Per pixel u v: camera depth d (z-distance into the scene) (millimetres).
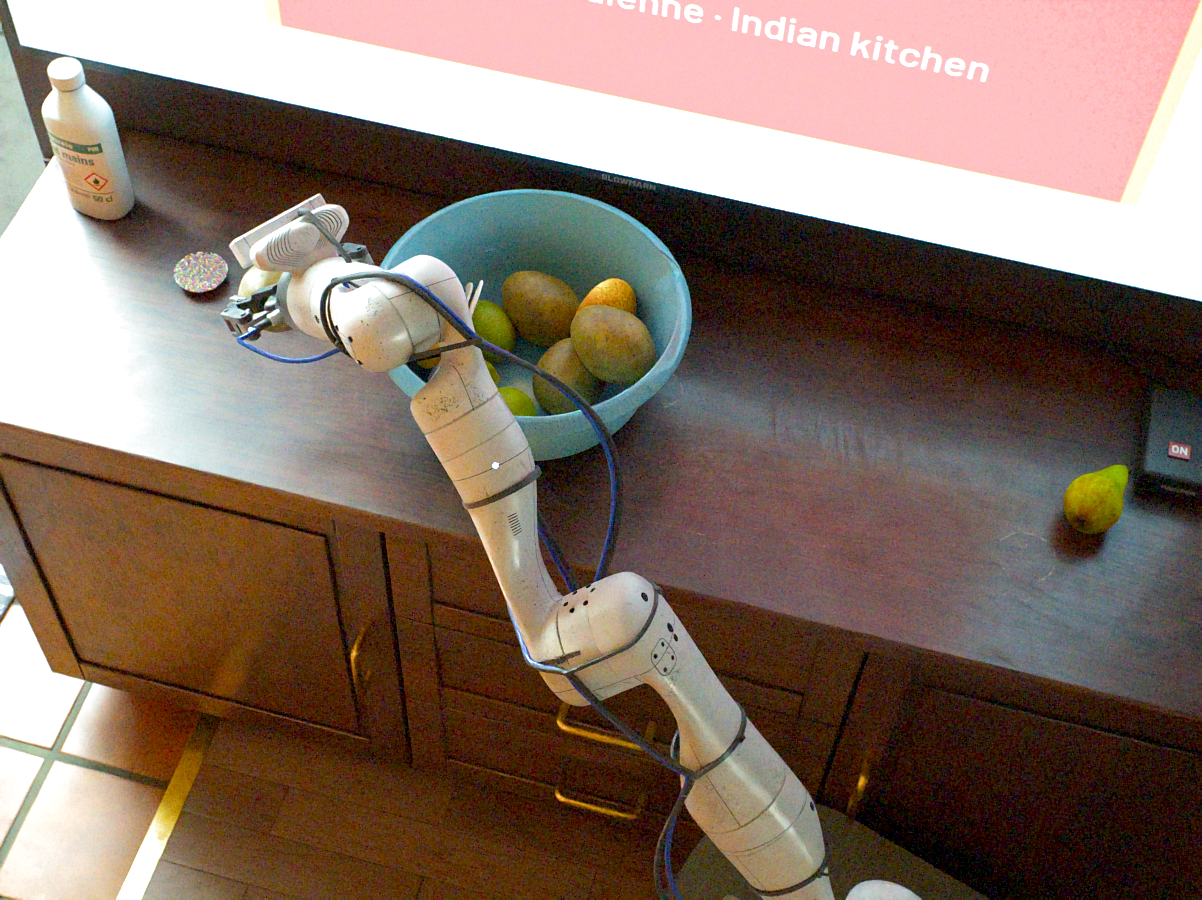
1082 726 1720
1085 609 1687
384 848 2255
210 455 1757
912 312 1900
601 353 1712
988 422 1815
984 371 1855
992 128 1611
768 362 1852
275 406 1796
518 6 1644
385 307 1355
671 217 1907
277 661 2084
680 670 1410
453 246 1808
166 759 2318
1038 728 1742
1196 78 1507
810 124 1666
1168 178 1603
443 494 1739
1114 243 1685
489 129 1786
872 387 1837
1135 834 1865
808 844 1488
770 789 1465
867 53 1580
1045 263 1730
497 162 1910
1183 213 1632
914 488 1763
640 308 1817
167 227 1935
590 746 2043
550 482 1752
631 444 1783
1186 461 1751
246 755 2324
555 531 1718
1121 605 1691
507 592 1413
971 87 1579
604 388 1821
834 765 1919
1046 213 1677
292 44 1763
